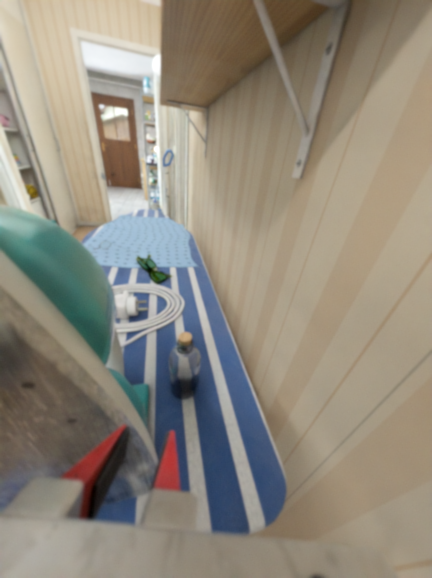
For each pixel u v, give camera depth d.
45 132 2.435
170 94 0.562
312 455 0.247
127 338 0.359
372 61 0.157
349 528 0.199
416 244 0.136
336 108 0.191
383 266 0.157
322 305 0.220
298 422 0.272
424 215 0.131
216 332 0.394
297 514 0.284
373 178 0.161
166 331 0.383
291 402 0.285
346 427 0.197
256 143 0.351
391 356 0.154
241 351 0.472
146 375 0.305
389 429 0.158
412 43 0.133
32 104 2.208
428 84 0.126
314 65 0.215
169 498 0.062
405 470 0.148
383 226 0.155
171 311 0.428
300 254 0.251
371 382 0.170
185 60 0.338
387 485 0.162
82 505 0.066
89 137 2.737
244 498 0.206
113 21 2.267
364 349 0.175
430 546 0.136
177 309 0.431
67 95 2.486
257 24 0.225
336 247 0.198
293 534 0.296
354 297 0.182
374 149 0.159
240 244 0.446
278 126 0.284
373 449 0.171
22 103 2.041
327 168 0.205
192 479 0.214
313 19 0.206
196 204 0.987
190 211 1.208
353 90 0.174
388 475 0.160
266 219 0.330
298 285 0.258
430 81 0.125
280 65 0.188
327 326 0.214
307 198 0.235
